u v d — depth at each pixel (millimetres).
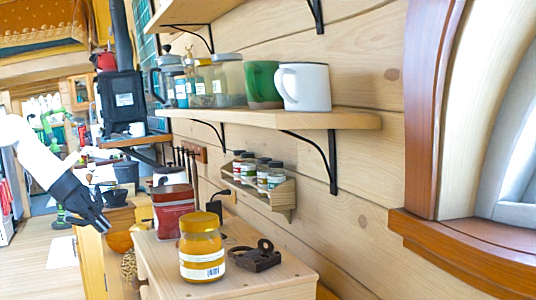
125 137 2420
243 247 729
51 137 4848
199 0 892
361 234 689
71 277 3668
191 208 825
